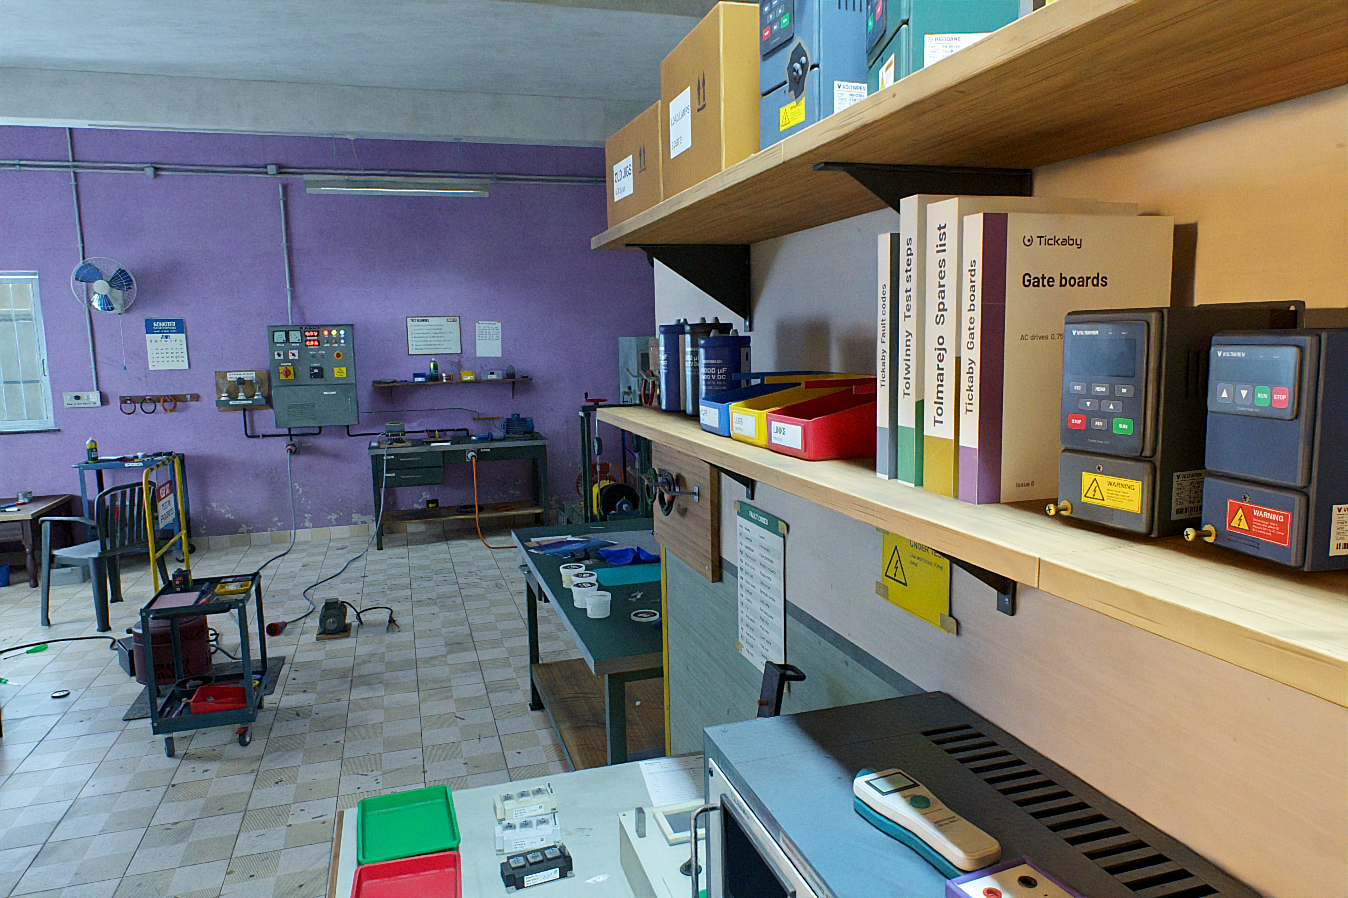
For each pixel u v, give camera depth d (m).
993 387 0.656
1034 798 0.829
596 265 7.885
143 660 4.163
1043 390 0.669
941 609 1.062
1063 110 0.635
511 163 7.571
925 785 0.854
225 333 7.089
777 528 1.515
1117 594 0.457
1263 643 0.381
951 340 0.682
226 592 3.781
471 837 1.510
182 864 2.850
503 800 1.570
